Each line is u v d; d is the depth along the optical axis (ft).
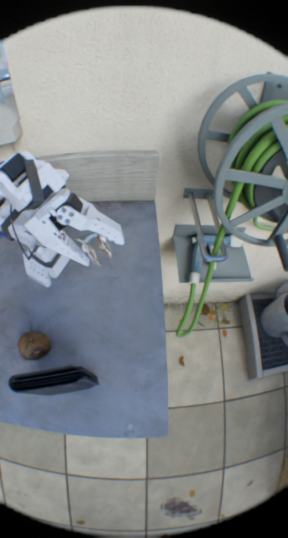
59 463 2.867
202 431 3.183
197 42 0.855
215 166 1.771
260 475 2.559
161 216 2.342
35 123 1.387
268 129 0.933
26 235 1.056
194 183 1.953
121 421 1.061
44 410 1.072
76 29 0.774
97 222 0.910
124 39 0.872
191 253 2.481
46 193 0.848
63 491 2.561
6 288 1.426
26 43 0.792
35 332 1.191
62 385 0.766
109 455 3.002
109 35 0.840
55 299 1.395
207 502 2.404
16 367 1.182
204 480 2.680
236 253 2.488
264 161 1.001
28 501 2.325
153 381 1.169
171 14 0.682
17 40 0.750
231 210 1.367
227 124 1.403
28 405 1.078
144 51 0.954
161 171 1.853
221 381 3.607
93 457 2.973
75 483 2.678
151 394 1.134
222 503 2.345
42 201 0.816
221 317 4.184
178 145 1.619
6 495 2.307
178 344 3.962
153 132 1.526
